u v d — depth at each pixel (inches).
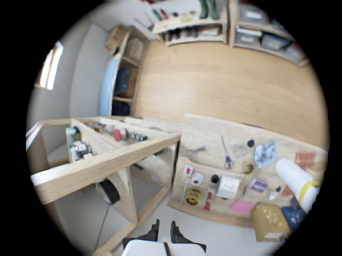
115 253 6.87
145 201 21.73
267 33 17.44
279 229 6.44
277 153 12.00
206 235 13.59
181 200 22.51
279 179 12.46
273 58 28.17
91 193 17.65
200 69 47.83
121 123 29.92
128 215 13.02
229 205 17.75
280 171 10.88
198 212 19.61
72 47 21.06
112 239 8.25
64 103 31.67
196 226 16.06
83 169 5.13
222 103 46.68
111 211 15.42
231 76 41.93
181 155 20.85
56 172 3.35
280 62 26.67
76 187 4.40
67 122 22.00
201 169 18.81
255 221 11.82
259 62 33.06
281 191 12.11
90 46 33.42
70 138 18.75
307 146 8.91
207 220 17.60
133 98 67.15
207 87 48.34
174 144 22.91
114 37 33.59
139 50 55.88
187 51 48.33
